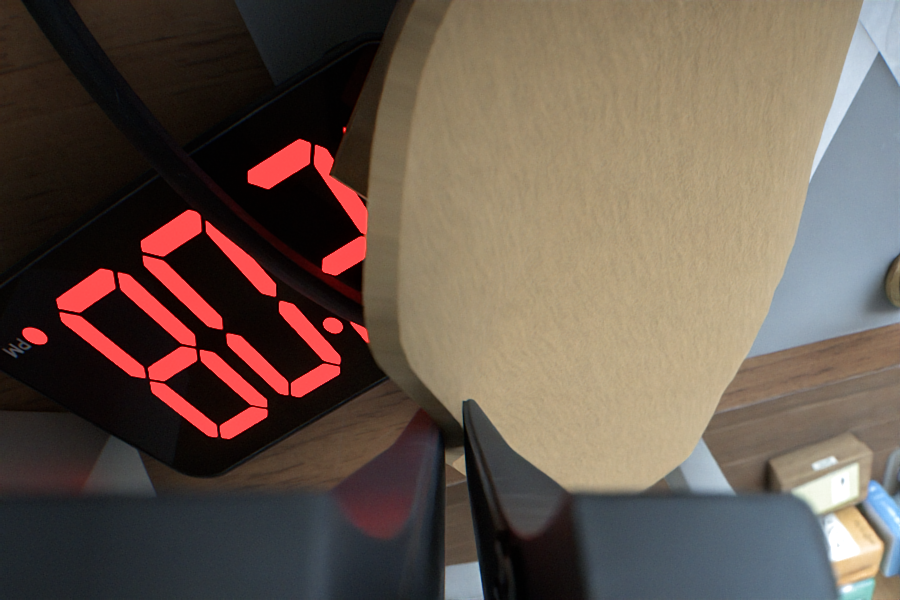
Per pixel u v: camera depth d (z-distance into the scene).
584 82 0.101
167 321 0.166
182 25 0.142
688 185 0.141
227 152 0.141
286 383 0.194
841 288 0.277
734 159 0.144
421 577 0.070
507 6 0.079
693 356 0.206
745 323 0.211
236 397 0.191
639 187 0.131
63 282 0.148
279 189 0.152
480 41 0.078
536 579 0.053
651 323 0.176
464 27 0.073
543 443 0.189
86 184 0.156
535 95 0.094
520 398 0.164
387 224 0.068
